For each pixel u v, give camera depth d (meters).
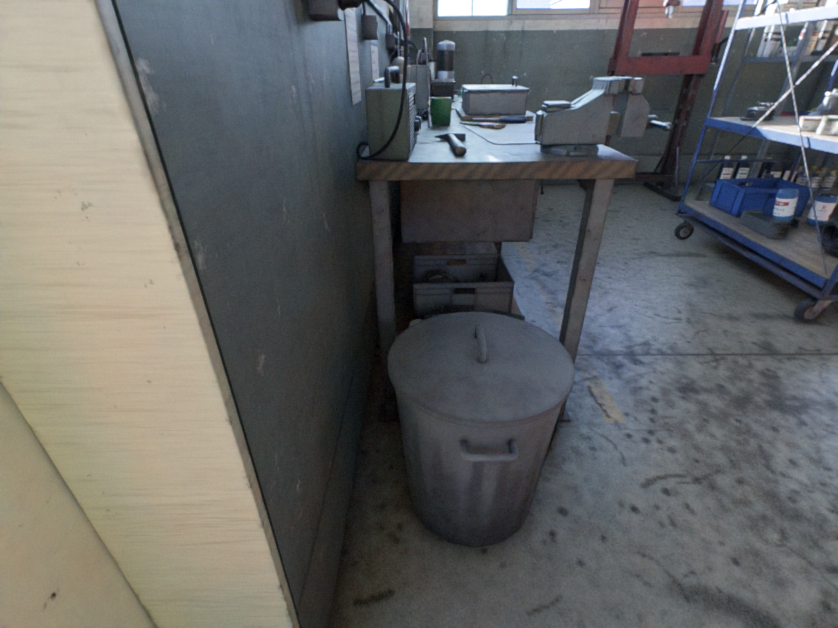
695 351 1.893
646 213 3.620
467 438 0.895
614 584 1.052
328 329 0.985
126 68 0.317
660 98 4.094
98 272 0.386
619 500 1.252
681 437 1.461
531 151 1.193
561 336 1.404
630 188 4.339
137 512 0.556
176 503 0.548
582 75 3.994
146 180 0.346
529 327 1.135
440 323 1.139
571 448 1.420
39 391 0.455
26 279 0.389
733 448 1.420
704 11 3.501
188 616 0.686
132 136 0.329
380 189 1.134
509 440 0.900
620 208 3.750
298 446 0.748
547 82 4.021
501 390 0.901
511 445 0.884
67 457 0.505
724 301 2.286
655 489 1.284
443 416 0.867
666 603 1.017
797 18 2.094
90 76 0.309
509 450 0.920
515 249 2.941
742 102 4.116
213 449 0.499
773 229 2.368
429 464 1.002
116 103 0.318
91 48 0.301
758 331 2.031
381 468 1.352
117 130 0.327
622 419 1.534
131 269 0.385
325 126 0.968
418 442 0.992
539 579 1.062
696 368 1.788
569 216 3.565
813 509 1.229
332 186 1.037
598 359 1.845
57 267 0.384
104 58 0.304
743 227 2.540
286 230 0.688
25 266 0.383
